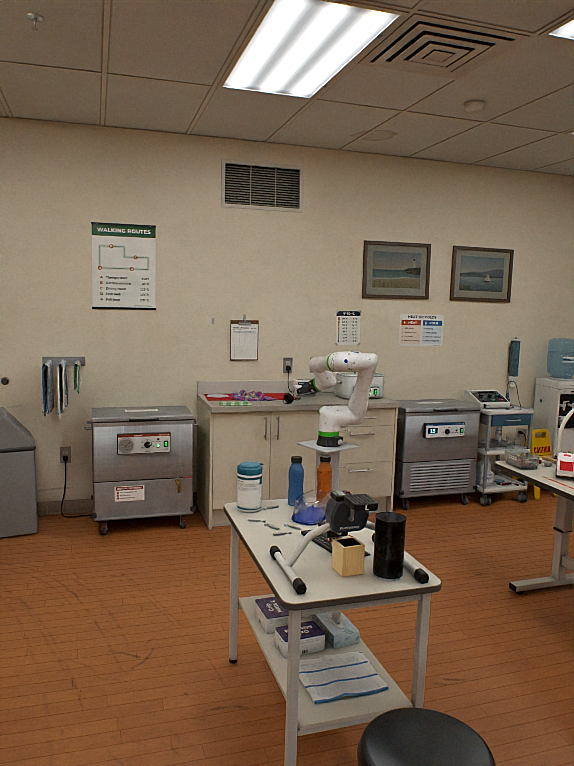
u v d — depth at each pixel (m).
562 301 5.679
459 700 2.519
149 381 4.664
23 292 4.320
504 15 2.517
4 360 4.343
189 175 4.547
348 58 3.016
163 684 2.579
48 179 4.269
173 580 3.553
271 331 4.894
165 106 3.863
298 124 4.191
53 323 4.407
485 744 1.577
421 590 1.935
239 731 2.305
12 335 4.337
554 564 3.561
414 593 1.929
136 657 2.771
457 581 3.629
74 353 4.477
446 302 5.321
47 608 3.184
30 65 3.188
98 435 4.071
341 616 2.502
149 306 4.587
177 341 4.686
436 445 4.846
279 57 3.027
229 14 2.585
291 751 1.915
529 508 4.988
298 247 4.866
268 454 4.405
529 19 2.542
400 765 1.491
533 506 5.041
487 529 4.495
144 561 3.800
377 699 2.053
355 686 2.107
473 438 4.940
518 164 5.158
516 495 5.330
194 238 4.620
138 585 3.477
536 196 5.447
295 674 1.881
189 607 3.243
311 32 2.733
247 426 4.331
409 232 5.130
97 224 4.397
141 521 4.485
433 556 3.988
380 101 3.662
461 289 5.336
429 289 5.256
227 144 4.598
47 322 4.394
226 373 4.832
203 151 4.553
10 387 4.379
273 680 2.630
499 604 3.354
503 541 4.269
